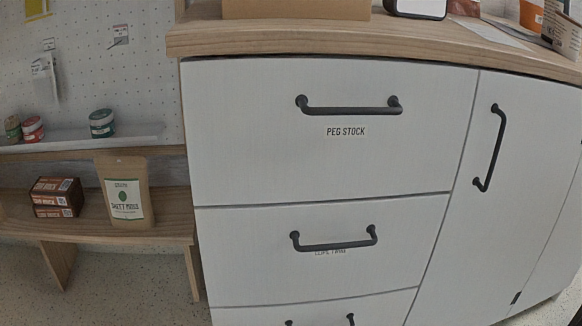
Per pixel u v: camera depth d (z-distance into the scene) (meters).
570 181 0.660
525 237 0.723
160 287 1.215
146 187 0.972
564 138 0.590
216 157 0.530
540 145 0.589
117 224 1.003
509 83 0.515
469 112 0.535
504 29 0.702
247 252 0.624
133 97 1.025
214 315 0.703
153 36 0.946
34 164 1.112
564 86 0.527
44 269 1.201
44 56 0.847
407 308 0.769
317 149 0.540
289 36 0.451
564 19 0.566
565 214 0.719
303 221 0.603
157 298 1.172
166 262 1.320
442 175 0.590
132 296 1.165
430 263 0.700
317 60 0.475
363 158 0.556
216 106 0.492
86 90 0.991
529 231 0.715
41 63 0.855
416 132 0.543
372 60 0.482
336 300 0.718
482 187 0.578
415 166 0.574
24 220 0.997
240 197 0.567
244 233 0.603
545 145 0.591
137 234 1.004
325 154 0.546
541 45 0.636
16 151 1.049
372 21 0.528
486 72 0.503
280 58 0.470
